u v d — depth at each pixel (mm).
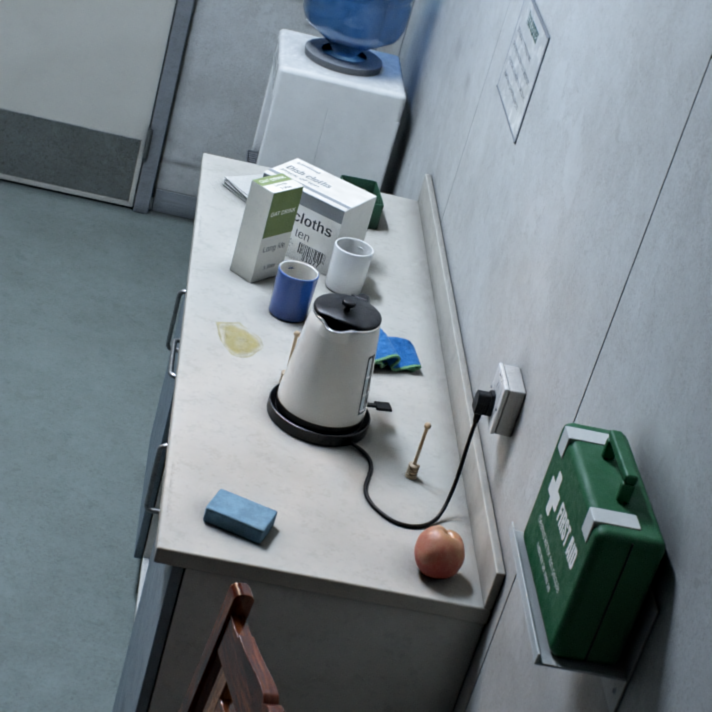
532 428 2546
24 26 5197
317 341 2783
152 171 5433
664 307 2064
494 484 2701
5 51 5234
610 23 2590
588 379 2314
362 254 3374
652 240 2165
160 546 2476
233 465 2714
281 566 2509
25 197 5388
